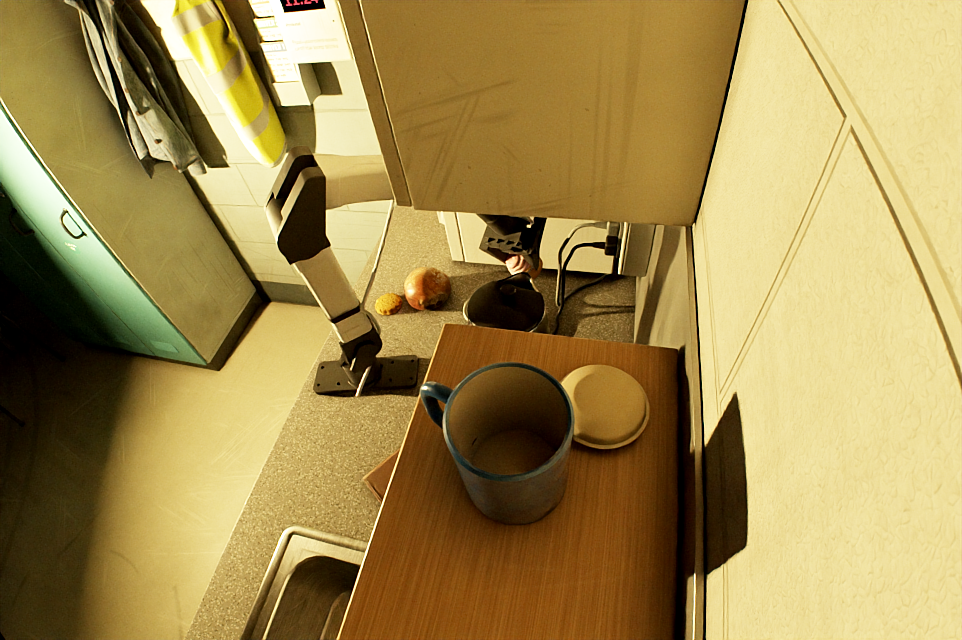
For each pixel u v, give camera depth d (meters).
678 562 0.326
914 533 0.105
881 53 0.138
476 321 0.727
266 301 2.414
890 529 0.115
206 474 1.841
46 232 1.560
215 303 2.097
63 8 1.252
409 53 0.391
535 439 0.389
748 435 0.246
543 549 0.341
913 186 0.122
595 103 0.390
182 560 1.630
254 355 2.200
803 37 0.207
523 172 0.456
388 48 0.391
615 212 0.468
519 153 0.441
